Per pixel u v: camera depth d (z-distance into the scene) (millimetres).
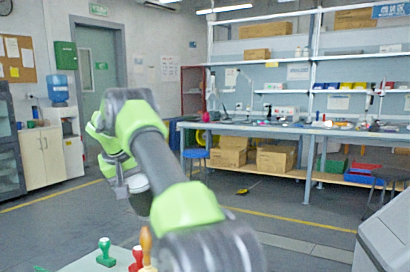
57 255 2617
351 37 3635
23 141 3880
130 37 5758
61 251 2678
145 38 6071
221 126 3837
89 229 3073
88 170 5188
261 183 4338
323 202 3620
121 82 5833
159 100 6680
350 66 3626
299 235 2863
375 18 3384
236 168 4286
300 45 3925
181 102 7265
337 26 3792
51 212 3505
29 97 4346
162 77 6624
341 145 6712
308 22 4214
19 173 3836
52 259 2558
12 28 4095
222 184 4332
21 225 3195
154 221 331
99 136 643
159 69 6532
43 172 4160
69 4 4689
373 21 3614
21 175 3869
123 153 695
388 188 3401
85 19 4939
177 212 308
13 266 2471
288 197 3798
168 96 6904
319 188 4088
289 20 6943
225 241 283
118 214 3411
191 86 7053
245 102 4356
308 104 3952
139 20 5874
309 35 3846
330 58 3497
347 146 5903
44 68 4525
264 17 3950
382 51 3298
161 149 382
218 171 4964
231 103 4463
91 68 5368
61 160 4352
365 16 3637
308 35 3862
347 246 2658
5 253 2666
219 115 4495
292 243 2722
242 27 4395
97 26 5221
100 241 846
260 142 6359
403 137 2930
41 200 3879
